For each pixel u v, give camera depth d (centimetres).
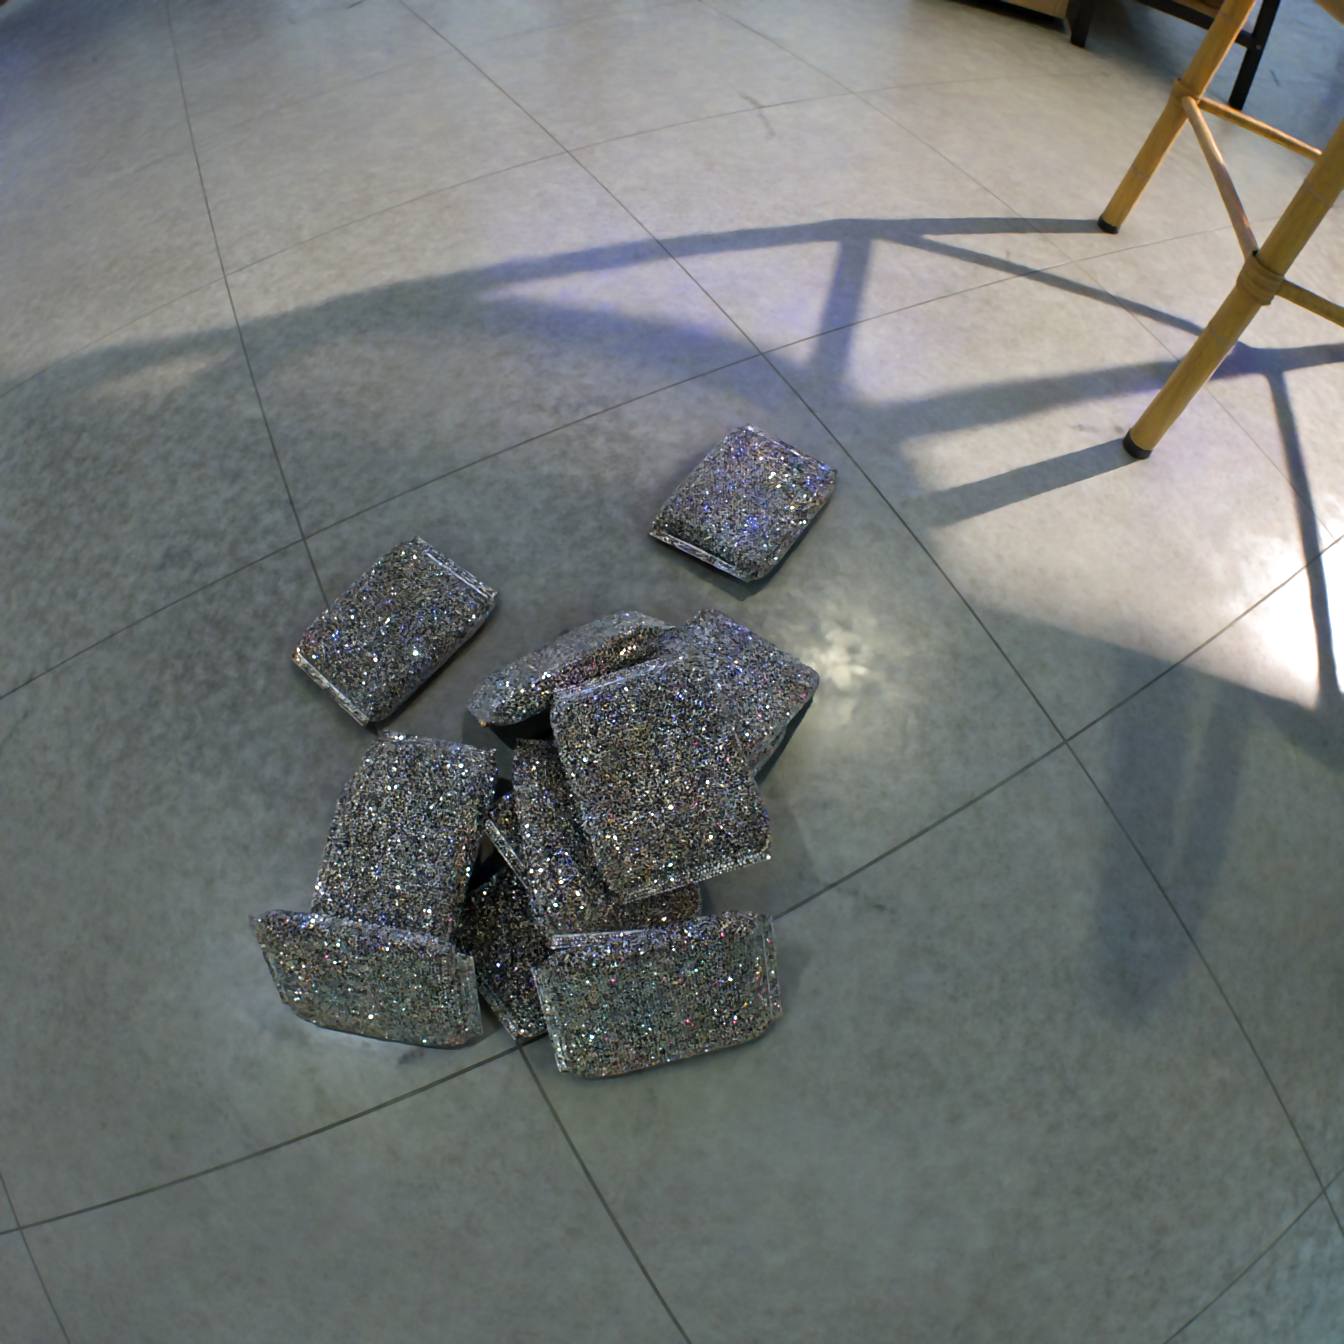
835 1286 41.9
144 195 93.2
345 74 105.8
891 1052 48.6
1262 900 51.6
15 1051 46.7
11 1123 44.2
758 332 75.6
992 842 54.5
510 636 61.6
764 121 94.5
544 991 45.3
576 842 48.1
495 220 84.3
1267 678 59.7
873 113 96.7
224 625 62.2
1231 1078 46.0
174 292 81.7
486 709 52.7
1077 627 61.8
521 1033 48.2
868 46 108.0
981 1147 45.5
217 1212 43.1
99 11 148.2
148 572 64.6
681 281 78.9
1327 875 52.0
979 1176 44.7
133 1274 40.3
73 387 75.7
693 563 64.2
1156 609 62.5
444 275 80.1
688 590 63.2
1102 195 90.3
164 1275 40.6
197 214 89.2
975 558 64.5
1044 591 63.2
